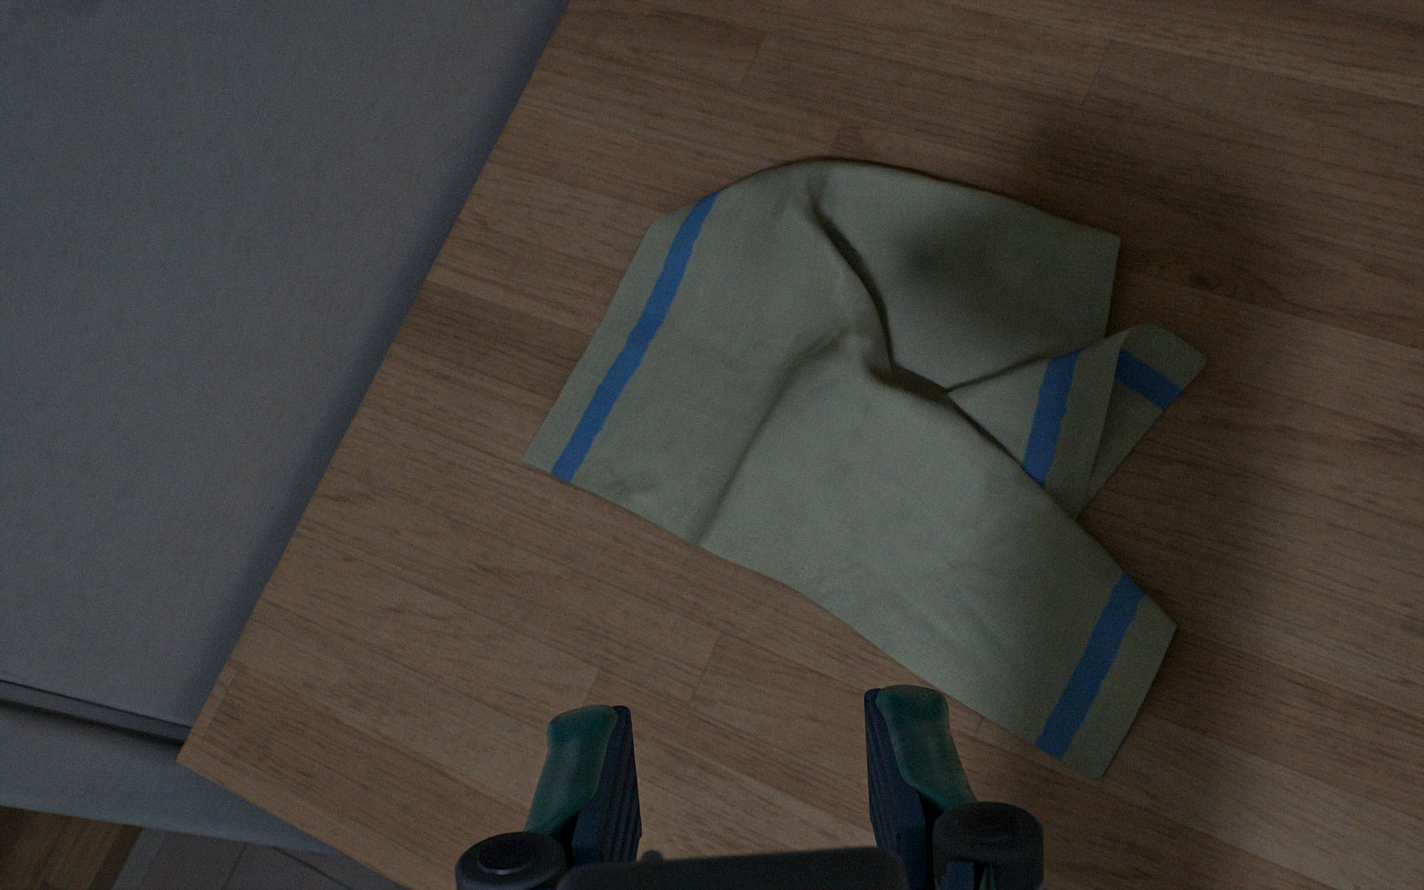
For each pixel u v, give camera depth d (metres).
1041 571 0.722
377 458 0.871
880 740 0.231
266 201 0.794
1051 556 0.722
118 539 0.780
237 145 0.765
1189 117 0.789
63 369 0.716
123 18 0.682
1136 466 0.738
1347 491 0.704
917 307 0.797
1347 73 0.771
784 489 0.753
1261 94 0.781
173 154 0.731
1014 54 0.832
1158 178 0.783
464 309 0.887
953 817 0.206
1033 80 0.824
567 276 0.873
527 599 0.813
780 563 0.764
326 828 0.805
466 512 0.842
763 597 0.773
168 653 0.839
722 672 0.767
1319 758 0.671
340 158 0.832
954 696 0.726
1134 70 0.807
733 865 0.135
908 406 0.736
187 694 0.863
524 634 0.807
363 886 1.786
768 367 0.809
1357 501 0.701
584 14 0.932
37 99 0.658
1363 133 0.758
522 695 0.796
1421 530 0.689
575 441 0.835
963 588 0.737
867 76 0.856
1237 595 0.704
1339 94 0.768
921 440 0.739
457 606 0.825
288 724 0.832
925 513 0.746
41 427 0.715
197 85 0.731
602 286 0.864
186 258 0.759
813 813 0.730
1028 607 0.720
